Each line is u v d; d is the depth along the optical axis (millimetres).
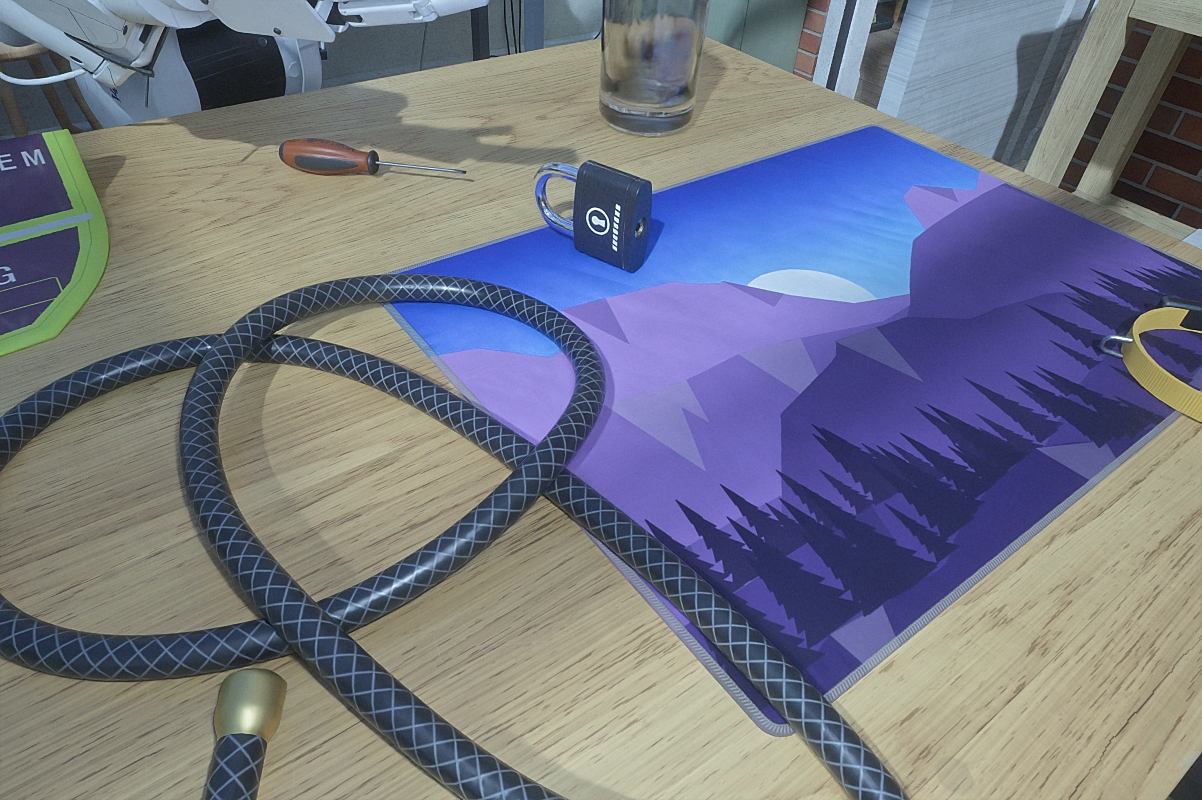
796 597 342
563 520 371
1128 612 348
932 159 695
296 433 404
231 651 297
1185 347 499
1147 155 2229
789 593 343
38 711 290
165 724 289
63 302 472
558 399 431
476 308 490
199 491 332
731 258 551
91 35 493
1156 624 344
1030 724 307
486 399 428
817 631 330
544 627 327
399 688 279
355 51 2852
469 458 397
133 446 392
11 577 332
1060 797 286
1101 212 640
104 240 525
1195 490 407
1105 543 377
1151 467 419
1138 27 2135
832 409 436
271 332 430
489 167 643
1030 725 306
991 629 338
